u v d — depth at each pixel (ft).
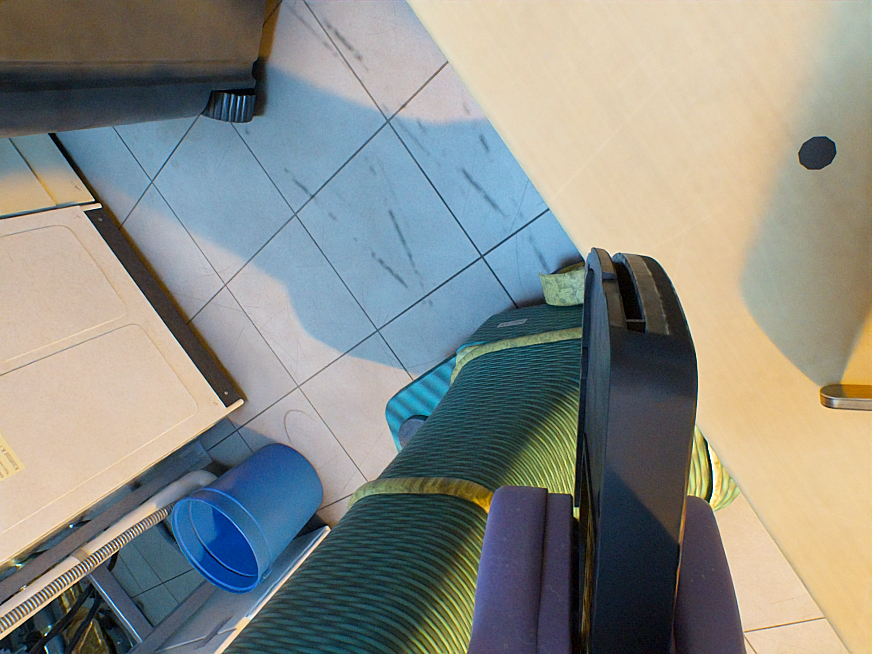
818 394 0.553
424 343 4.195
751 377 0.574
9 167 4.628
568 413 2.380
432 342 4.162
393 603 1.498
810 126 0.482
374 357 4.442
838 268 0.509
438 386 3.262
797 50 0.468
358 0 3.505
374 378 4.517
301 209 4.244
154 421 4.454
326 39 3.685
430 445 2.298
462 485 1.913
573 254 3.492
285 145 4.107
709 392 0.598
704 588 0.185
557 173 0.586
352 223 4.096
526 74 0.565
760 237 0.527
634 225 0.572
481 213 3.653
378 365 4.453
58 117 2.829
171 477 5.591
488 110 0.595
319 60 3.759
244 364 5.114
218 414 4.902
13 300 4.121
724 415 0.600
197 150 4.476
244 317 4.903
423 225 3.860
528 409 2.354
